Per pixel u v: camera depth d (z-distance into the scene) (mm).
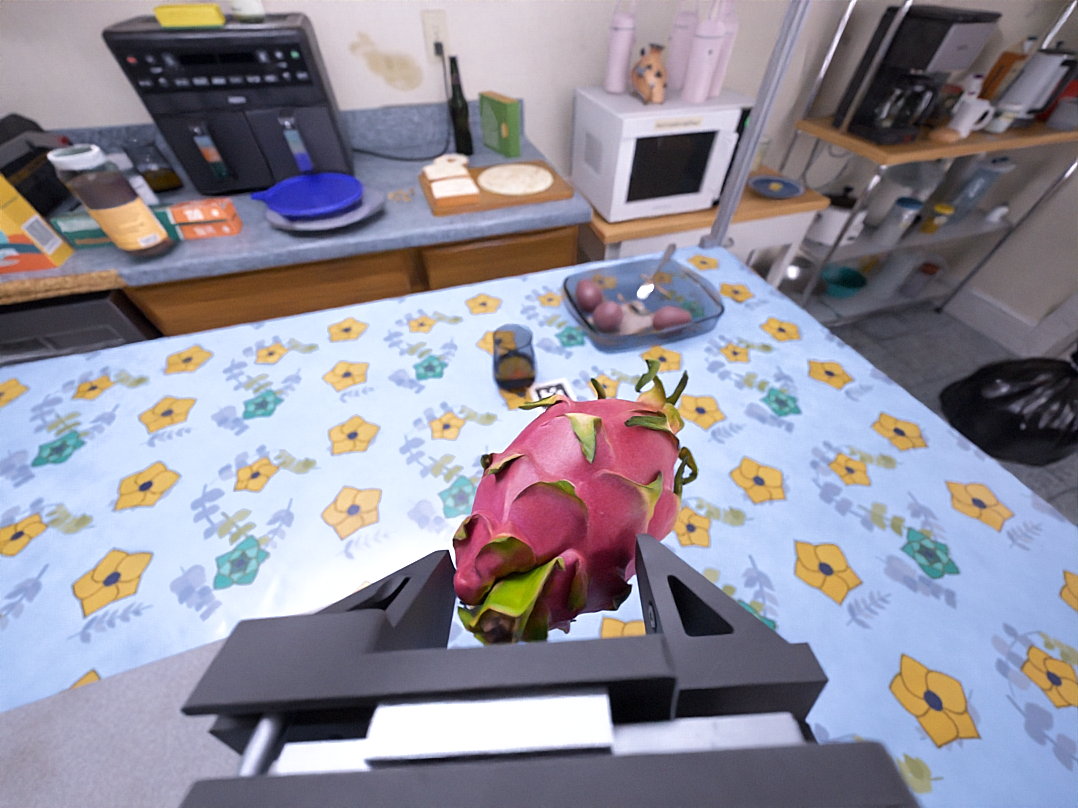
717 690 86
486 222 957
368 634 77
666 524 147
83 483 590
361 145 1254
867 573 522
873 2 1440
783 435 667
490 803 54
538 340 816
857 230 1679
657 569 112
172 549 529
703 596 103
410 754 62
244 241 874
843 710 428
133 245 780
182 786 379
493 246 1031
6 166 854
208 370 746
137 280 814
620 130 1047
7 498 572
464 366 763
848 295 2053
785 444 655
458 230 947
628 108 1081
